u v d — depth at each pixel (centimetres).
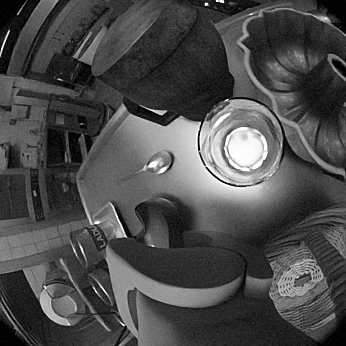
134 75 7.8
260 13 6.0
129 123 30.1
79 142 193.2
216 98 13.9
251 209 17.8
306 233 7.1
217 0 20.4
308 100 10.1
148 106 12.7
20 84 93.5
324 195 11.3
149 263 5.4
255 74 11.3
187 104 12.5
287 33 7.6
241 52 16.1
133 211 30.4
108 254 6.9
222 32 16.2
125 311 5.3
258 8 9.2
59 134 162.6
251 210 17.8
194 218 22.6
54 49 173.6
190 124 22.4
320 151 11.2
